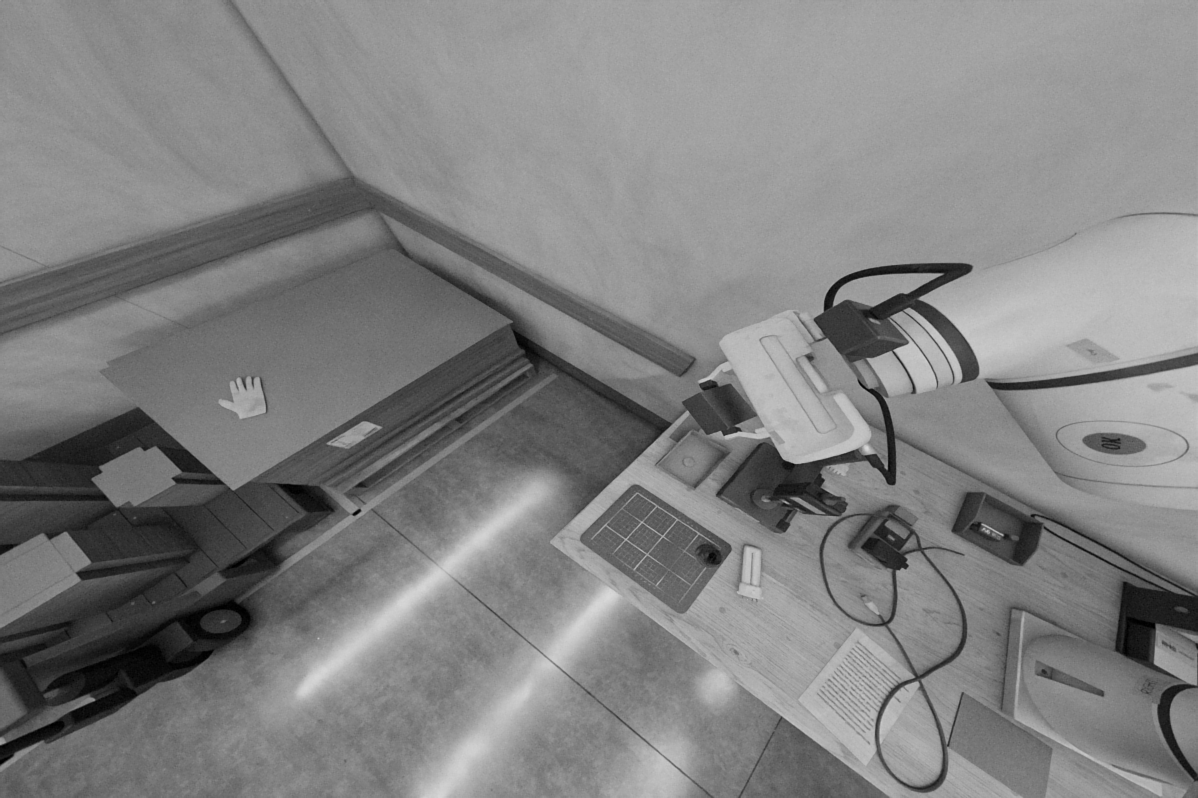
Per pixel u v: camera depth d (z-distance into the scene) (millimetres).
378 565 1195
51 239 844
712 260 593
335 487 1201
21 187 763
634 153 512
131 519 1087
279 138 991
